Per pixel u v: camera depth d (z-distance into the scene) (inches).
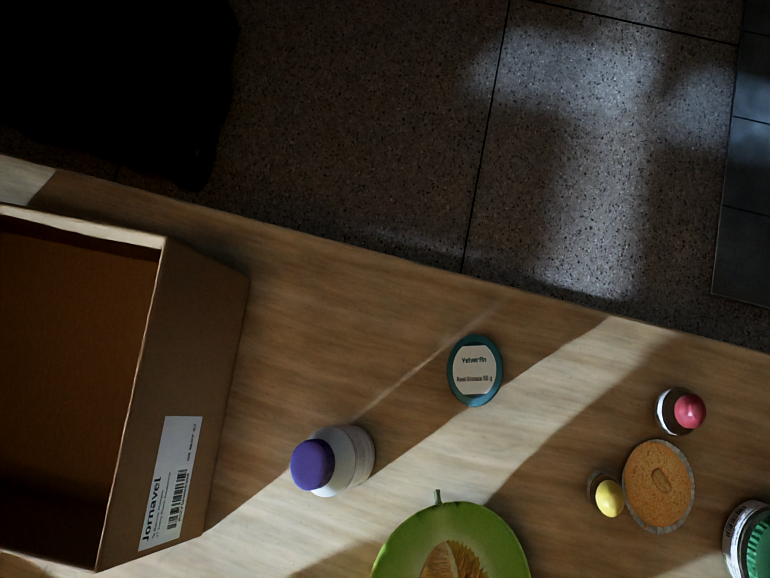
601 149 60.62
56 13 40.89
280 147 61.99
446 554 20.43
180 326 20.25
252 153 62.00
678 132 60.58
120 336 24.51
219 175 61.77
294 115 62.48
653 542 22.65
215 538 23.28
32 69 39.90
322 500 23.35
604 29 62.62
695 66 61.60
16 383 24.38
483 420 23.59
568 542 22.76
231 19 62.26
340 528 23.16
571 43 62.53
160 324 19.15
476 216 60.04
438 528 20.73
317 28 63.92
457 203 60.33
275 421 23.90
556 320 24.09
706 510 22.75
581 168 60.39
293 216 60.78
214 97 60.08
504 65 62.44
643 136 60.66
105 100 46.46
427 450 23.49
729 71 61.37
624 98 61.36
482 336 22.77
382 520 23.15
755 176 59.41
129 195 25.62
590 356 23.82
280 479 23.54
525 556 20.94
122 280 24.88
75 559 17.89
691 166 59.98
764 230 58.54
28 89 41.45
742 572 20.39
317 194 61.04
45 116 47.60
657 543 22.64
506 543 20.97
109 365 24.34
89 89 44.77
